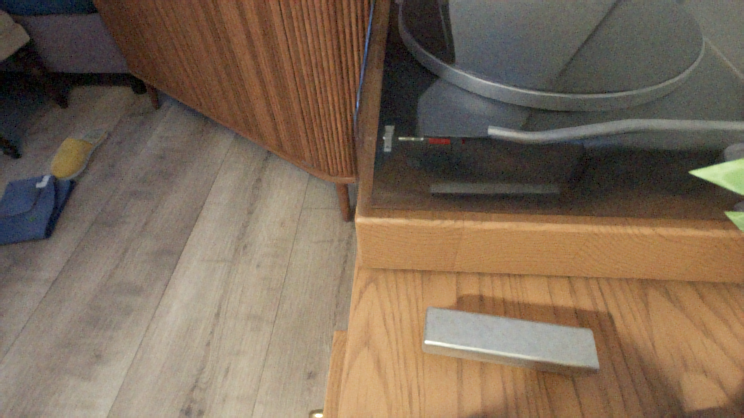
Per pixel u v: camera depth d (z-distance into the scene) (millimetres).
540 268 280
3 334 962
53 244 1133
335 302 1006
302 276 1056
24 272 1074
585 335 246
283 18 720
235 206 1218
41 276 1066
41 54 1444
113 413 845
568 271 281
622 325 281
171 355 924
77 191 1267
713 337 275
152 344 941
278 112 958
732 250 250
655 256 260
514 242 256
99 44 1400
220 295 1023
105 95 1612
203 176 1304
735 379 257
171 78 1215
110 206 1224
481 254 270
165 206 1222
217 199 1238
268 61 842
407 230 252
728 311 287
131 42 1212
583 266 275
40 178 1252
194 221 1182
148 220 1187
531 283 303
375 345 274
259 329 962
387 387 256
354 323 284
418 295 298
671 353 268
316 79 796
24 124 1494
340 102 837
